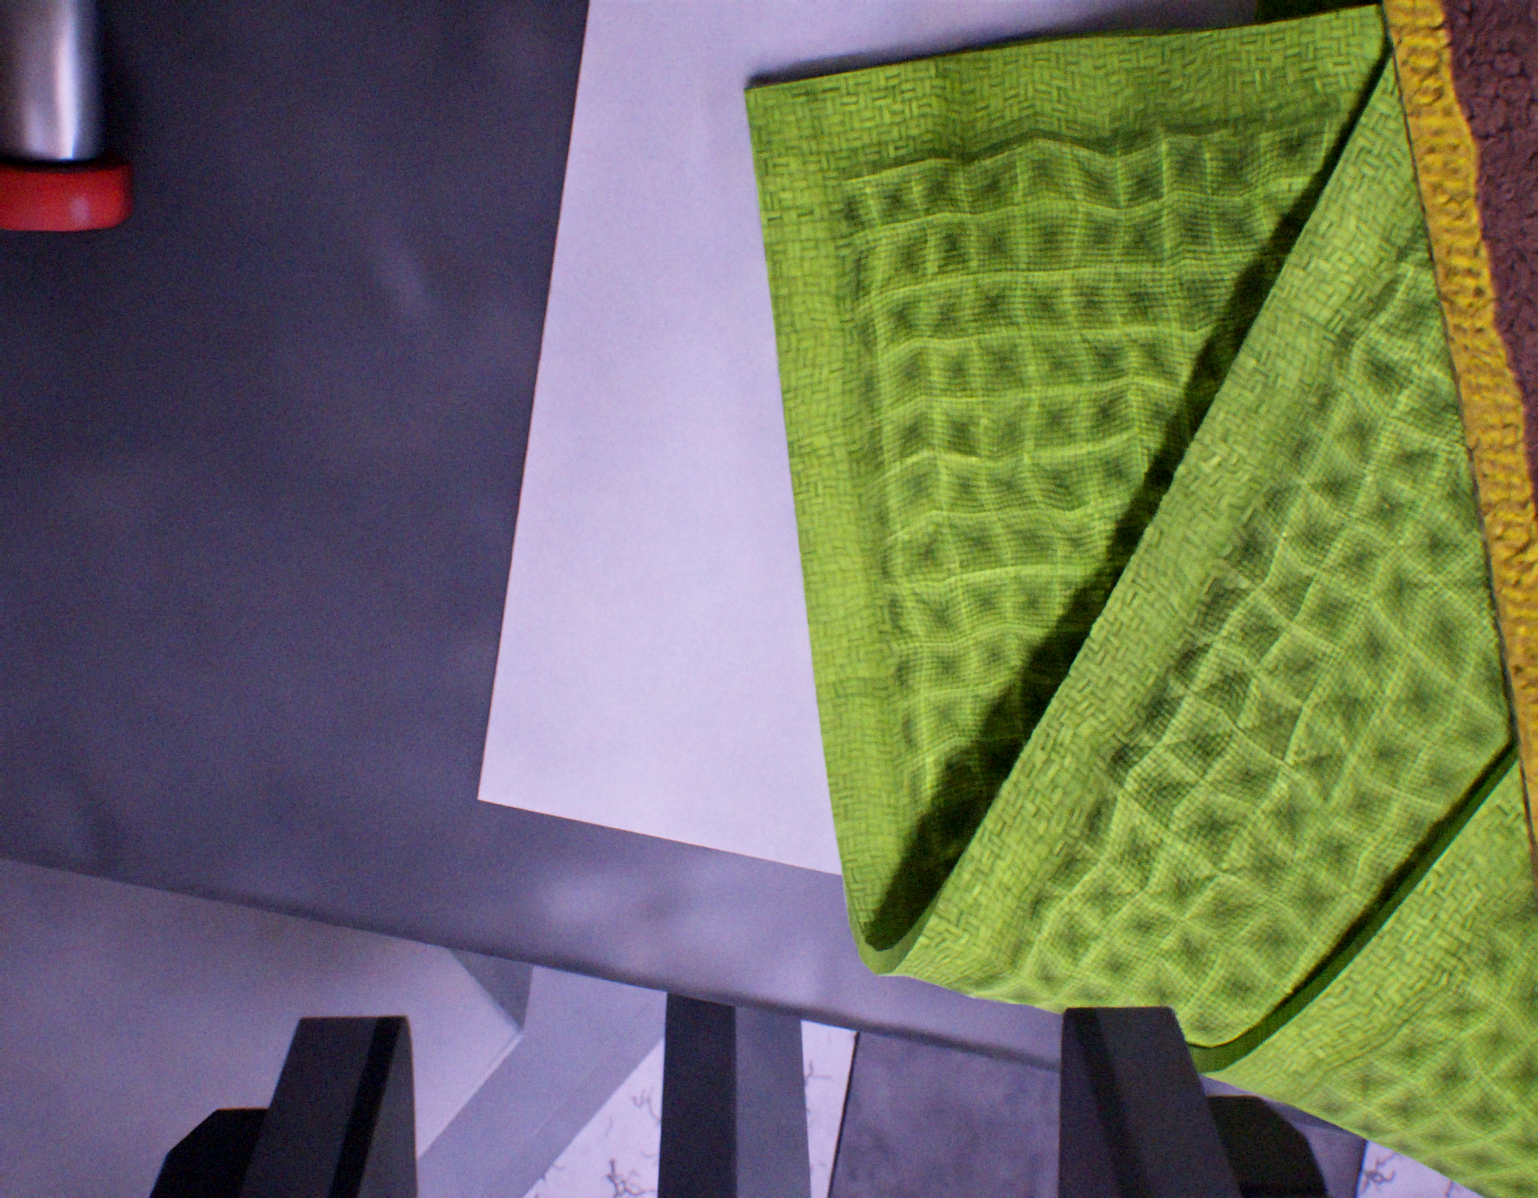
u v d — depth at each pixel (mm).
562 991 1036
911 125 256
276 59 257
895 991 281
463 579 270
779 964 280
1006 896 262
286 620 271
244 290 262
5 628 271
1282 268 244
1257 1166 152
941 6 256
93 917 918
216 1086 934
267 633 271
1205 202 250
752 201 261
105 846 276
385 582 270
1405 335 242
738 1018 880
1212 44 244
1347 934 256
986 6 256
